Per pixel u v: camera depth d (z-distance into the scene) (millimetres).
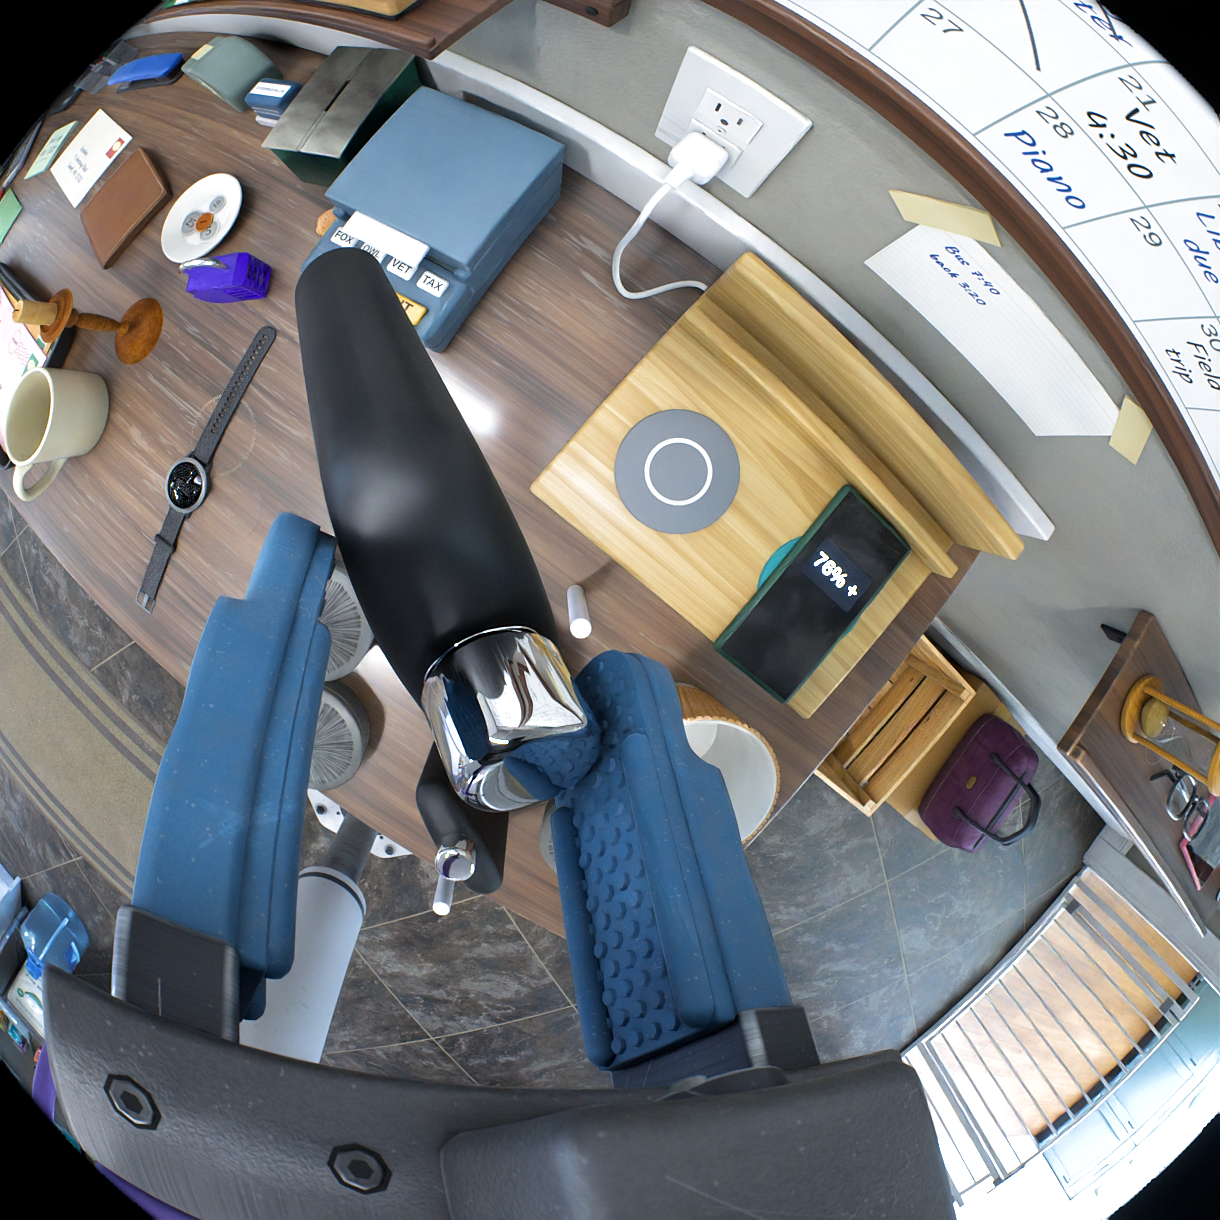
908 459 431
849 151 243
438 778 415
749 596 495
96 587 453
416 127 321
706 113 272
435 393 101
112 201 351
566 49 276
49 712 1190
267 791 61
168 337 416
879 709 1361
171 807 52
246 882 53
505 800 109
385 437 90
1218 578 282
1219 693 383
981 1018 1736
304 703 73
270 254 414
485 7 206
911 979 1620
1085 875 1627
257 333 427
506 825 500
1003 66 116
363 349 105
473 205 341
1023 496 441
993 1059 1838
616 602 505
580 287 451
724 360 444
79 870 1296
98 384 398
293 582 84
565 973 1474
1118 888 1407
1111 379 246
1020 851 1555
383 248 344
